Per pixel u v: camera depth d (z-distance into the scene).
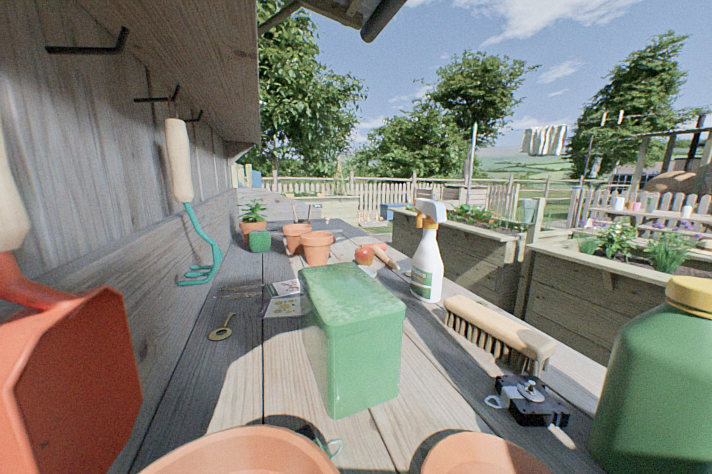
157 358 0.310
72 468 0.159
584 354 1.467
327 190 6.005
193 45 0.333
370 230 5.309
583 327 1.463
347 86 7.390
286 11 1.343
